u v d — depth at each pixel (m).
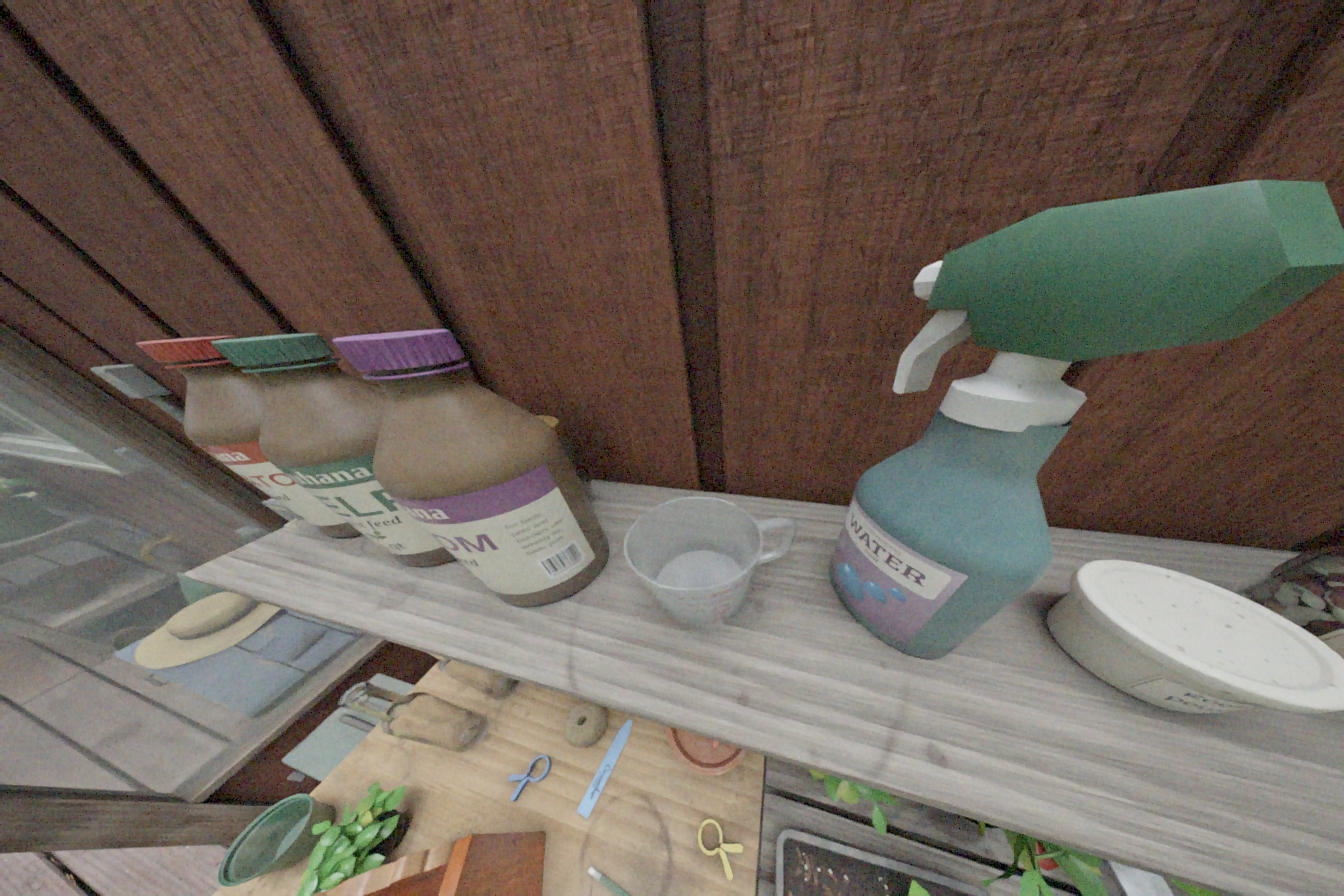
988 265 0.094
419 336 0.125
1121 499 0.230
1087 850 0.114
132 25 0.185
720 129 0.156
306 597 0.230
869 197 0.159
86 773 1.006
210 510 0.892
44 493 2.649
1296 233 0.055
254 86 0.190
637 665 0.175
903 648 0.170
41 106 0.231
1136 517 0.236
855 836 0.413
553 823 0.437
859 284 0.183
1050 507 0.248
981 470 0.112
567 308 0.235
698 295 0.218
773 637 0.185
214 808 0.684
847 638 0.183
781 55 0.136
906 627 0.159
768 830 0.422
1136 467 0.213
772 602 0.206
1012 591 0.119
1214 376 0.172
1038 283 0.084
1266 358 0.162
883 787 0.129
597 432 0.314
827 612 0.198
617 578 0.231
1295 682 0.117
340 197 0.221
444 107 0.175
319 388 0.179
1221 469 0.201
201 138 0.218
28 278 0.374
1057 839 0.115
